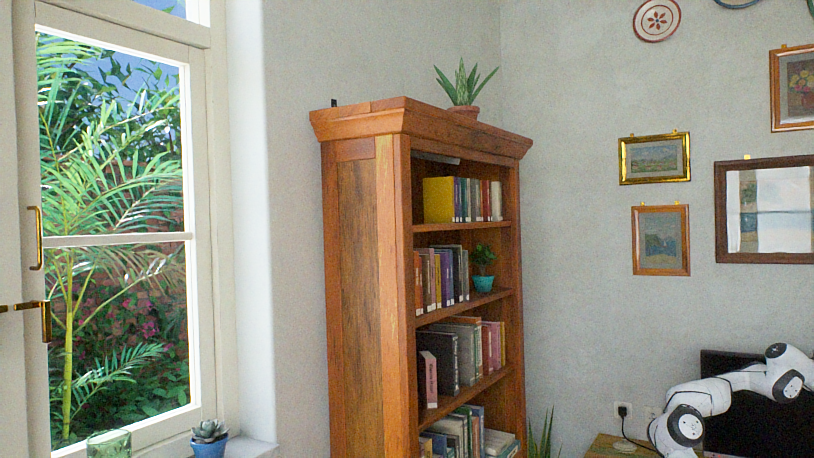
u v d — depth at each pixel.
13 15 1.101
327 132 1.580
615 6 2.622
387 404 1.524
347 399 1.601
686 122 2.482
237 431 1.534
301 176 1.584
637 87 2.582
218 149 1.497
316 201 1.637
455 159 2.431
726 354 2.213
